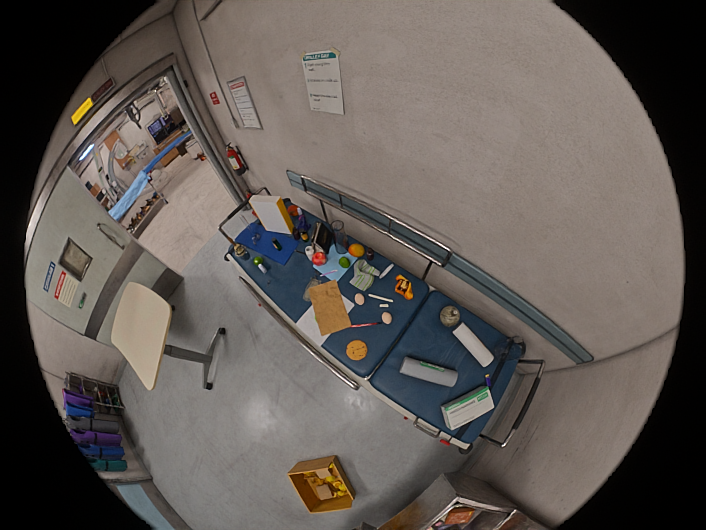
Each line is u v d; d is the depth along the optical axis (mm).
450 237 877
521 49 156
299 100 754
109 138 2043
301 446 1207
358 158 875
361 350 863
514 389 1212
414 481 971
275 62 590
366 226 1306
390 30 306
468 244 826
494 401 672
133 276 1408
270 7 289
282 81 687
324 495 861
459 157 558
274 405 1393
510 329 1006
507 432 890
